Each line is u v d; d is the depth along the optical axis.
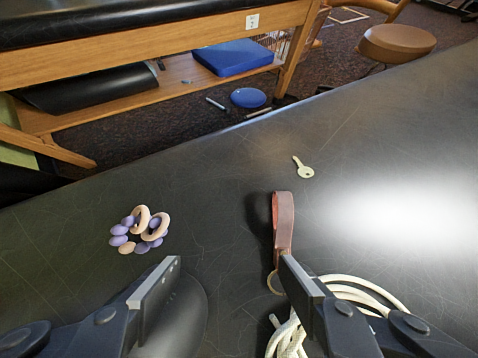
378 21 2.158
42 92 0.672
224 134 0.237
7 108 1.010
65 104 0.727
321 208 0.186
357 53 1.757
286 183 0.200
